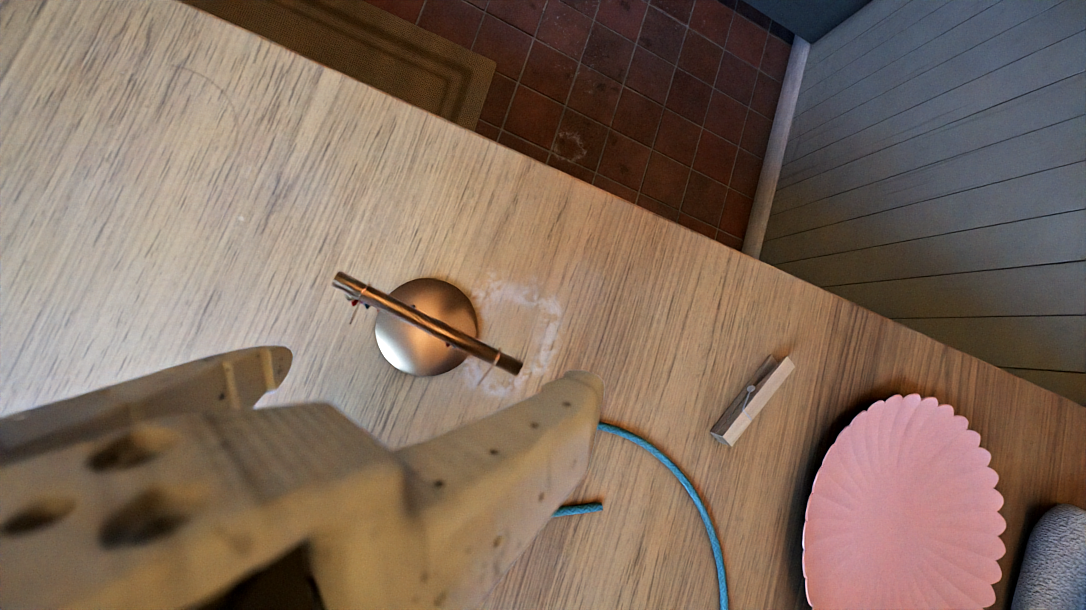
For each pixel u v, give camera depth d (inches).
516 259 9.80
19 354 7.17
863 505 12.32
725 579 10.73
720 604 10.78
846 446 11.99
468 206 9.54
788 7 53.12
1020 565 14.33
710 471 11.00
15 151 7.30
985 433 14.19
